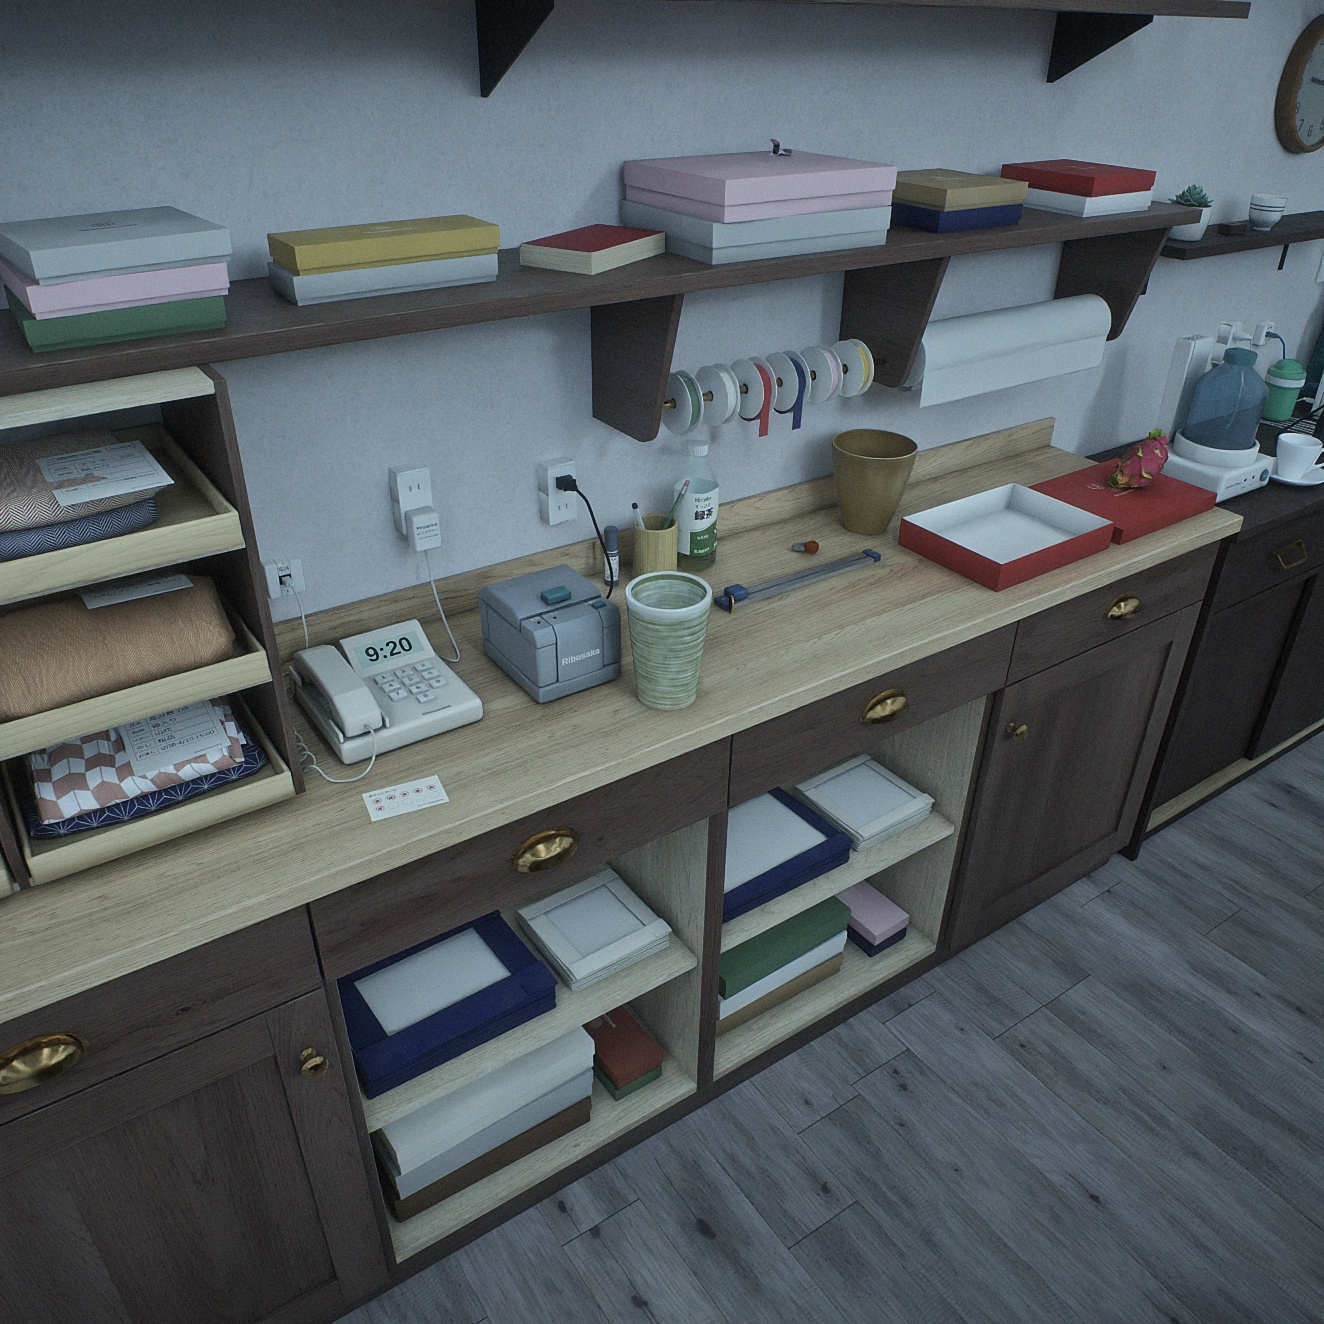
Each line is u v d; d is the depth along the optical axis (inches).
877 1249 68.66
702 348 68.35
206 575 51.95
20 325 41.49
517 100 54.89
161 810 48.54
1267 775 112.14
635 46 57.15
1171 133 85.06
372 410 57.81
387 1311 64.87
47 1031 42.93
